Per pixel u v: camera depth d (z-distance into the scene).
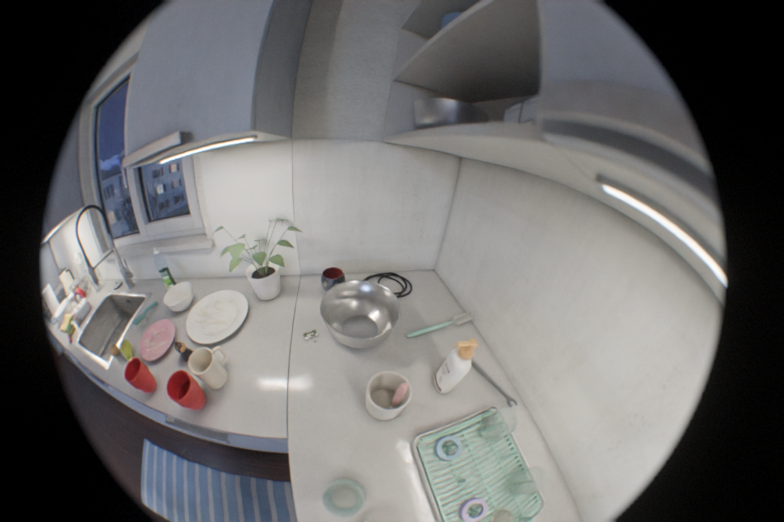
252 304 0.602
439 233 0.839
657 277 0.099
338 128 0.524
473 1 0.126
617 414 0.111
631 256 0.158
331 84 0.430
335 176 0.610
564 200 0.303
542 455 0.229
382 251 0.824
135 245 0.462
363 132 0.550
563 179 0.227
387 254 0.838
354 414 0.367
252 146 0.471
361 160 0.599
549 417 0.284
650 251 0.114
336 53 0.363
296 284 0.733
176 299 0.494
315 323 0.587
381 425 0.351
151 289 0.497
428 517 0.157
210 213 0.537
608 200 0.162
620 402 0.118
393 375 0.382
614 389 0.145
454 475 0.233
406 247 0.841
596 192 0.166
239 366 0.400
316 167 0.576
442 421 0.362
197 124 0.174
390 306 0.601
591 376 0.212
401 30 0.325
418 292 0.784
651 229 0.098
